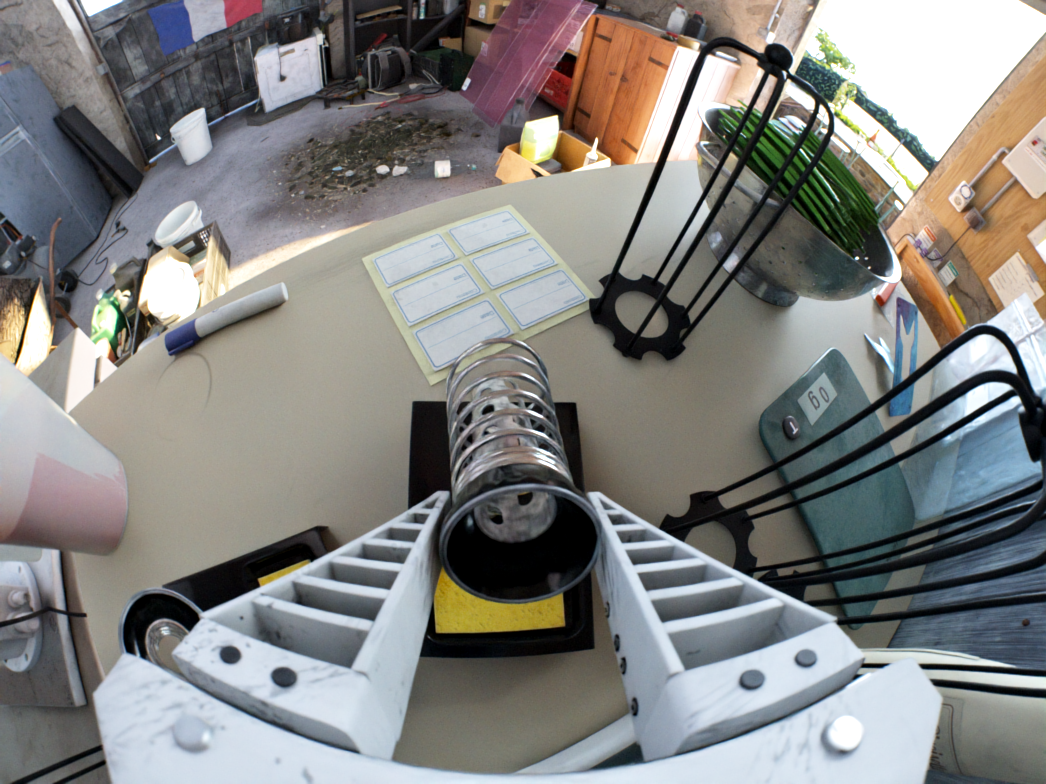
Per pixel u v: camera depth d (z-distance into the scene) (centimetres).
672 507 23.2
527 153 150.2
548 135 145.2
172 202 152.9
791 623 5.3
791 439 24.2
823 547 21.0
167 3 73.7
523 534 12.4
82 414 18.4
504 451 11.6
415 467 19.9
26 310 58.4
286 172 164.4
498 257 29.4
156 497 18.1
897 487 23.9
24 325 58.5
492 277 28.5
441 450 20.5
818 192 19.0
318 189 158.3
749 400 27.3
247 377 23.1
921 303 104.6
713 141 23.2
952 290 83.8
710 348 28.8
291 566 17.0
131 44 78.6
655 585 7.7
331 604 6.6
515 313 27.4
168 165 174.1
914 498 25.7
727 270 32.9
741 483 18.9
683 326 28.1
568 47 156.1
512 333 26.7
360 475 21.7
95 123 94.2
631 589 7.0
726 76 130.9
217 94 180.7
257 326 24.8
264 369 23.5
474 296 27.6
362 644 5.6
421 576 8.3
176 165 173.1
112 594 13.5
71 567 14.8
